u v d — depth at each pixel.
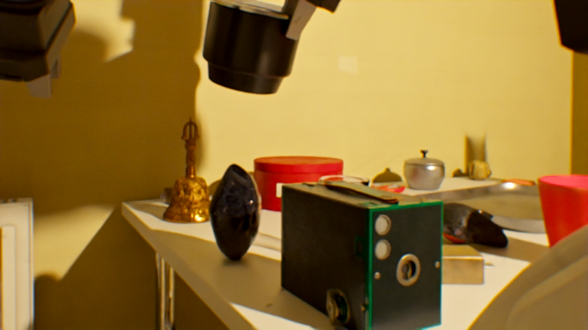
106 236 0.974
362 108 1.232
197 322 1.059
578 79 1.561
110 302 0.980
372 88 1.244
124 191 0.988
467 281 0.507
